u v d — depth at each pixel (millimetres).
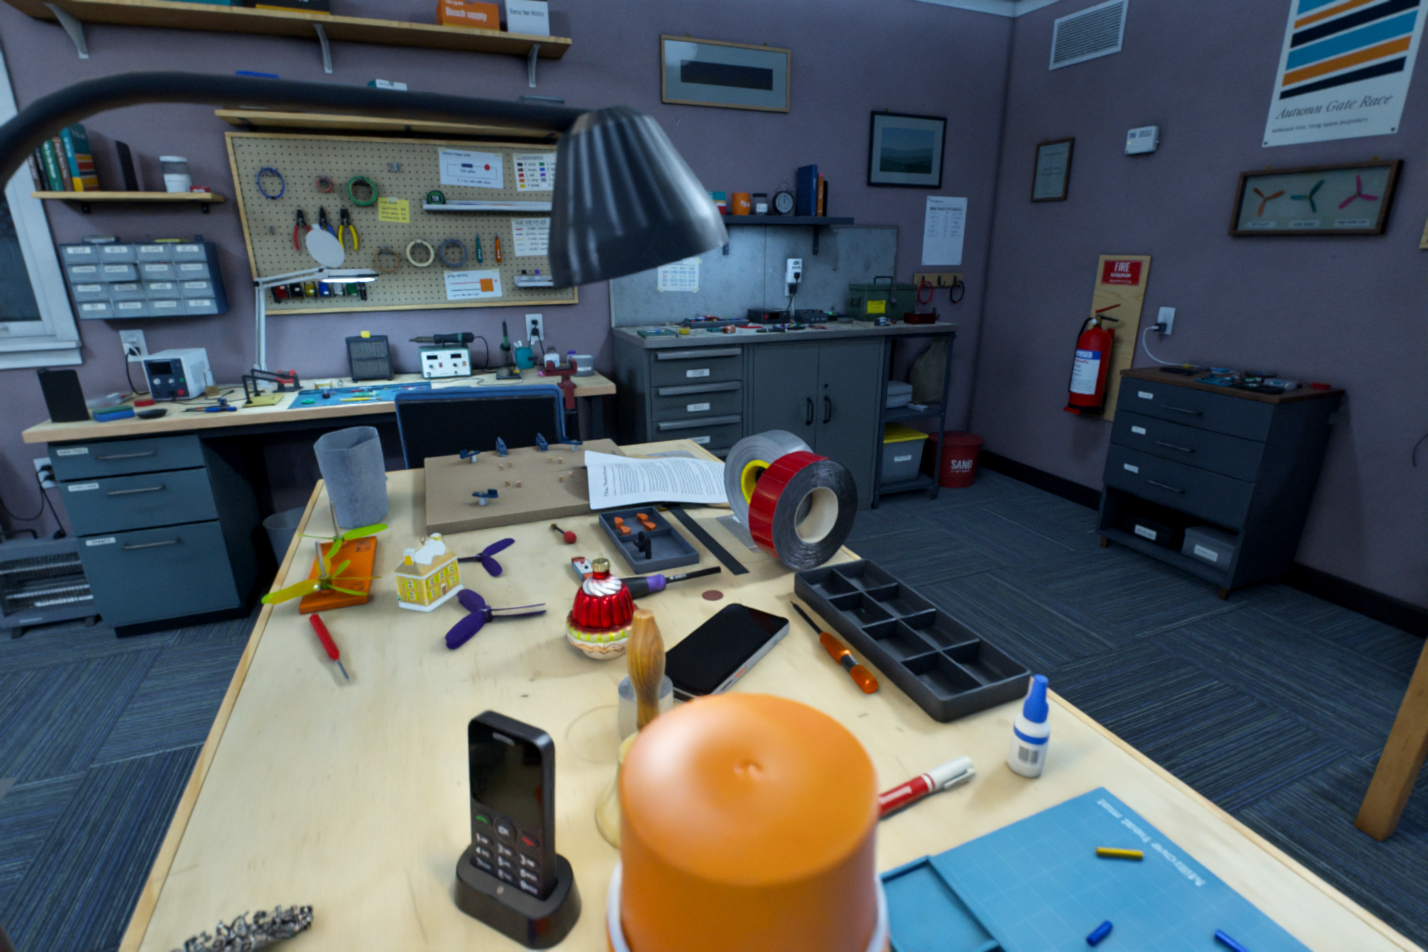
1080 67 3178
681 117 3003
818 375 3076
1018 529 3181
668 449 1368
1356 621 2372
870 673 619
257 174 2468
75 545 2290
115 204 2354
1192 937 387
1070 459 3524
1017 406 3807
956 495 3622
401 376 2801
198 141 2392
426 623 732
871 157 3391
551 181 2857
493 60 2667
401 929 399
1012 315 3757
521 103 260
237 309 2587
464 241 2799
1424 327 2167
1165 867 433
